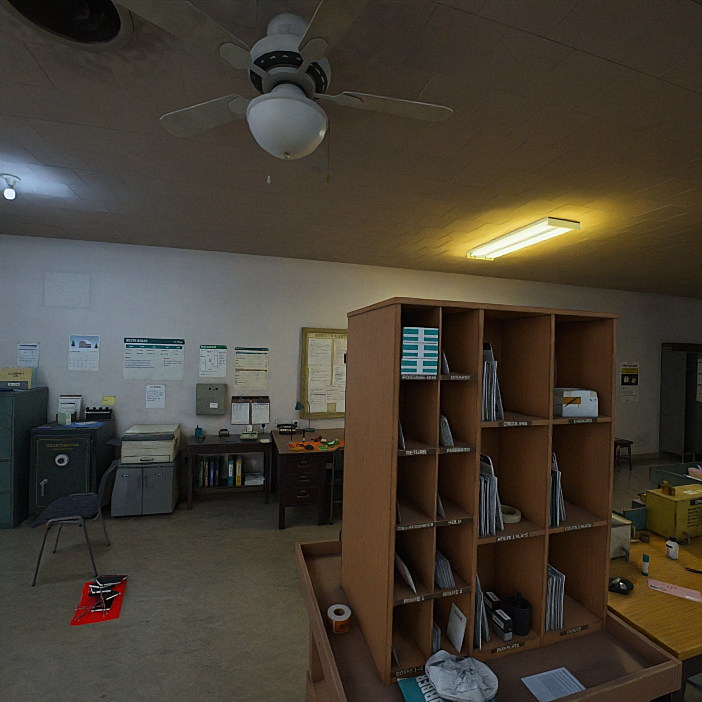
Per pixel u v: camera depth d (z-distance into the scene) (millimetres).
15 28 1360
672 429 6546
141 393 4440
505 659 1259
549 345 1331
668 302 6850
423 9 1277
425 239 3967
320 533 3700
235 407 4711
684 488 2189
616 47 1395
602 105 1737
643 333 6664
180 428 4556
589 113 1802
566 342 1618
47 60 1527
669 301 6858
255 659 2133
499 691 1132
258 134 1341
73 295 4247
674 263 4560
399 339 1166
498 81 1616
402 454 1168
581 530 1508
